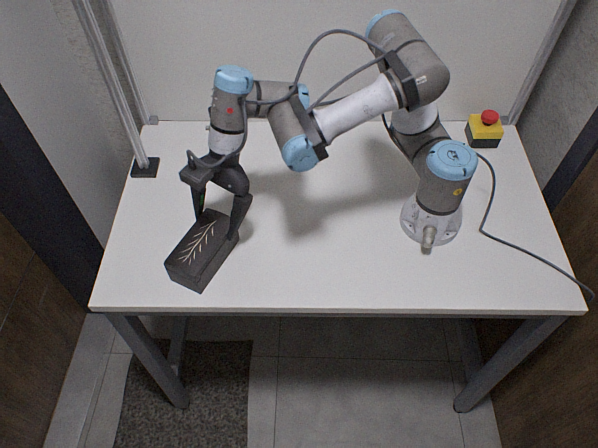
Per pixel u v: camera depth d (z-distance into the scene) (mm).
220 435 1484
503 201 1054
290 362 1629
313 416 1522
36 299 1424
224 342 1668
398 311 910
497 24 1003
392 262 961
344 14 987
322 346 1662
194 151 1159
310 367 1618
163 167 1128
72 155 1366
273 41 1040
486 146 1148
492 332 1537
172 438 1482
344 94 1153
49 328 1499
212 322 1721
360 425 1504
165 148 1166
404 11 981
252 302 910
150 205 1057
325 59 1074
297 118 729
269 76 1113
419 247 982
